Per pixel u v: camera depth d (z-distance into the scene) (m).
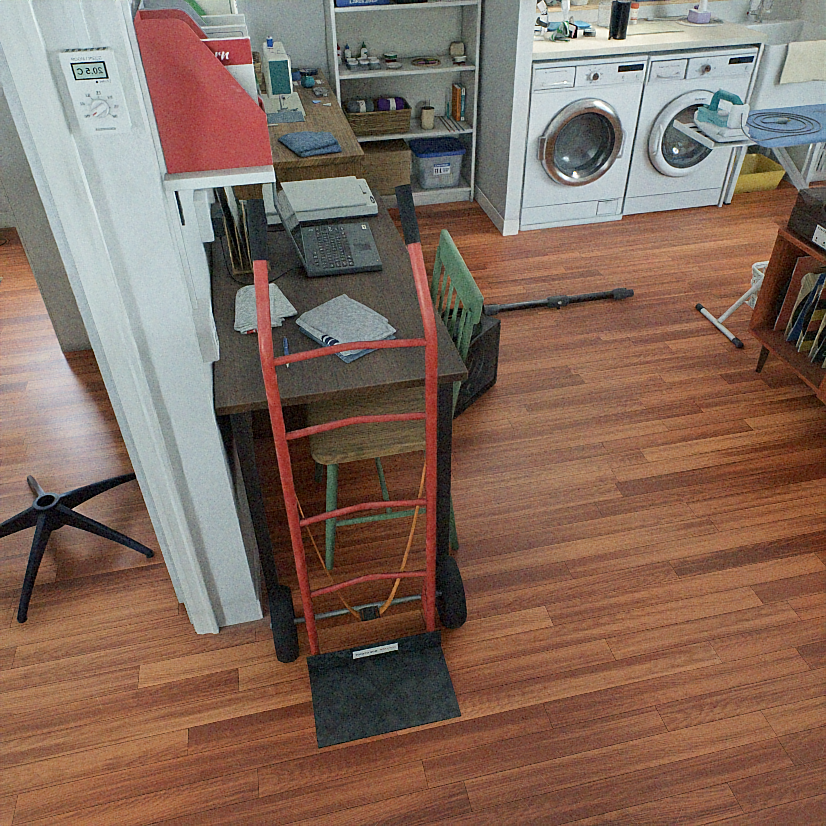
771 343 2.825
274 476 2.530
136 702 1.873
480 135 4.192
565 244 3.941
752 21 4.225
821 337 2.629
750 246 3.888
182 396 1.565
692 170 4.065
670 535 2.294
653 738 1.781
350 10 3.657
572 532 2.309
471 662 1.950
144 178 1.279
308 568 2.208
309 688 1.896
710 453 2.595
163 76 1.244
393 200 4.331
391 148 4.183
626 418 2.757
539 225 4.080
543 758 1.746
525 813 1.649
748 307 3.390
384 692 1.879
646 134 3.926
